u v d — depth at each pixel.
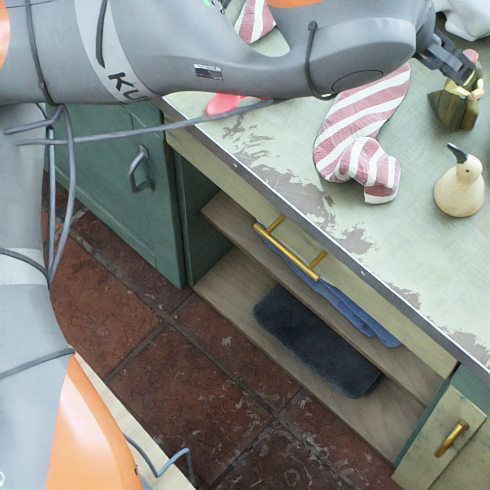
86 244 2.349
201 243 2.059
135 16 0.948
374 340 1.848
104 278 2.321
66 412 1.025
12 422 1.016
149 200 1.909
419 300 1.349
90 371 1.496
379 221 1.383
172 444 2.205
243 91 0.965
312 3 0.893
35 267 1.065
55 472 1.006
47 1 0.975
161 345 2.274
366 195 1.382
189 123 1.062
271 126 1.426
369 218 1.385
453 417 1.600
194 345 2.275
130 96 1.010
